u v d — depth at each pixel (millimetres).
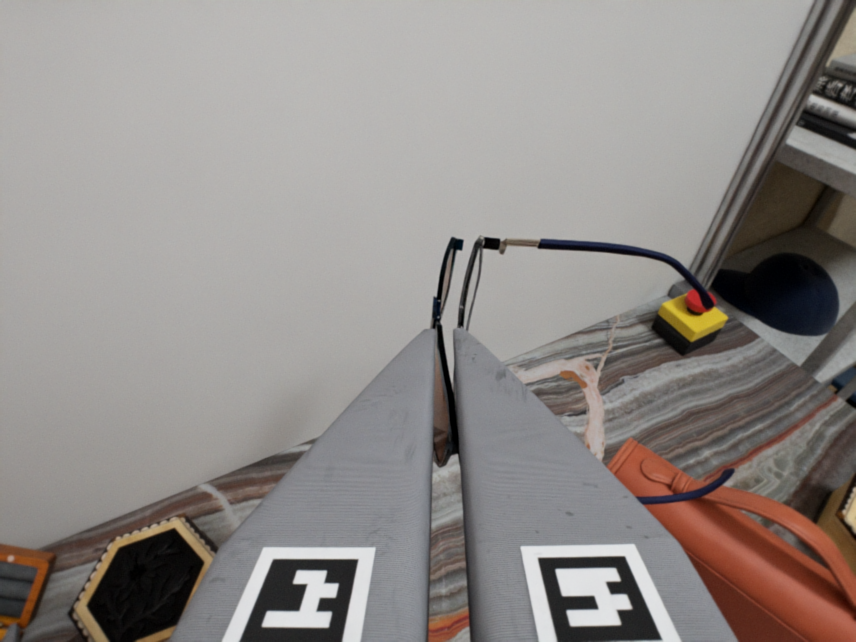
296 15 293
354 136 363
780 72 540
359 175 387
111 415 432
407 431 107
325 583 66
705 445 587
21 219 296
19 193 287
